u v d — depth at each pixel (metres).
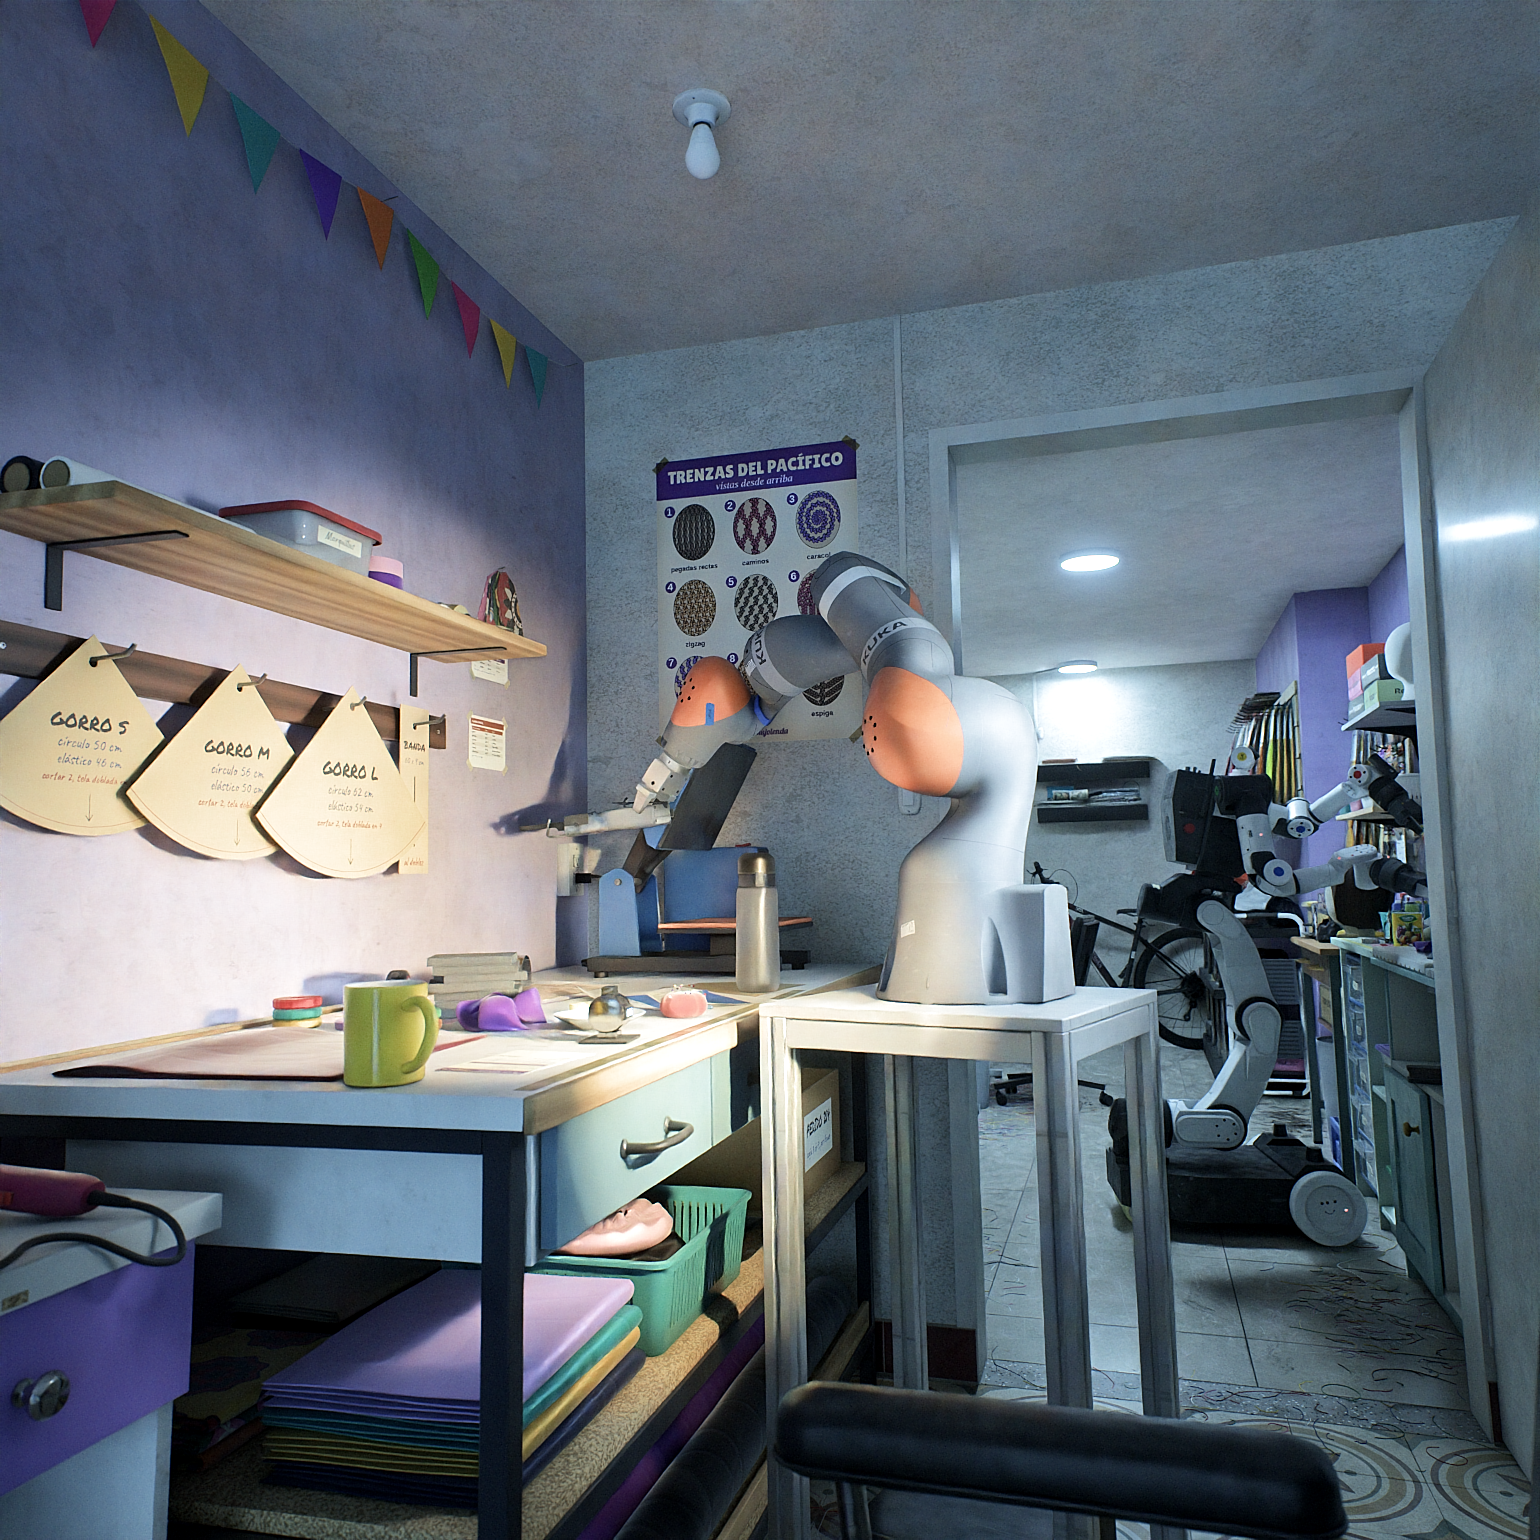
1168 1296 1.687
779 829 2.839
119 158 1.671
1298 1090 5.784
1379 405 2.622
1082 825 7.821
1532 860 1.961
